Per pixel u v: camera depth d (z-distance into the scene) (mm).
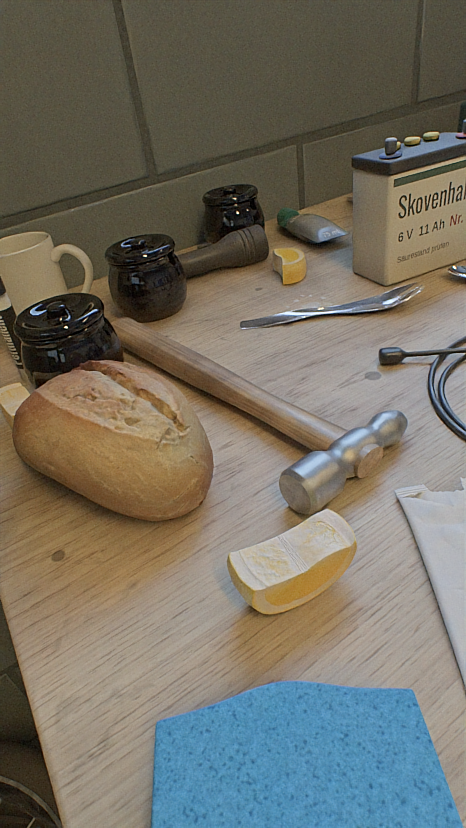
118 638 249
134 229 686
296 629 239
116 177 642
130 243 524
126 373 306
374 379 395
